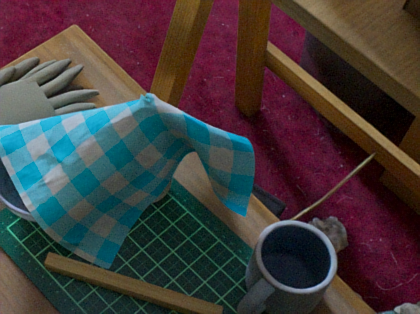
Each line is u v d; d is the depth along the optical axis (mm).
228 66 1694
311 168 1546
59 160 939
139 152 905
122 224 986
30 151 969
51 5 1810
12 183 1011
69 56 1154
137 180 934
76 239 962
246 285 929
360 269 1425
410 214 1484
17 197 1003
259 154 1568
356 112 1490
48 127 975
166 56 1277
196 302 916
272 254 952
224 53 1715
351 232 1467
